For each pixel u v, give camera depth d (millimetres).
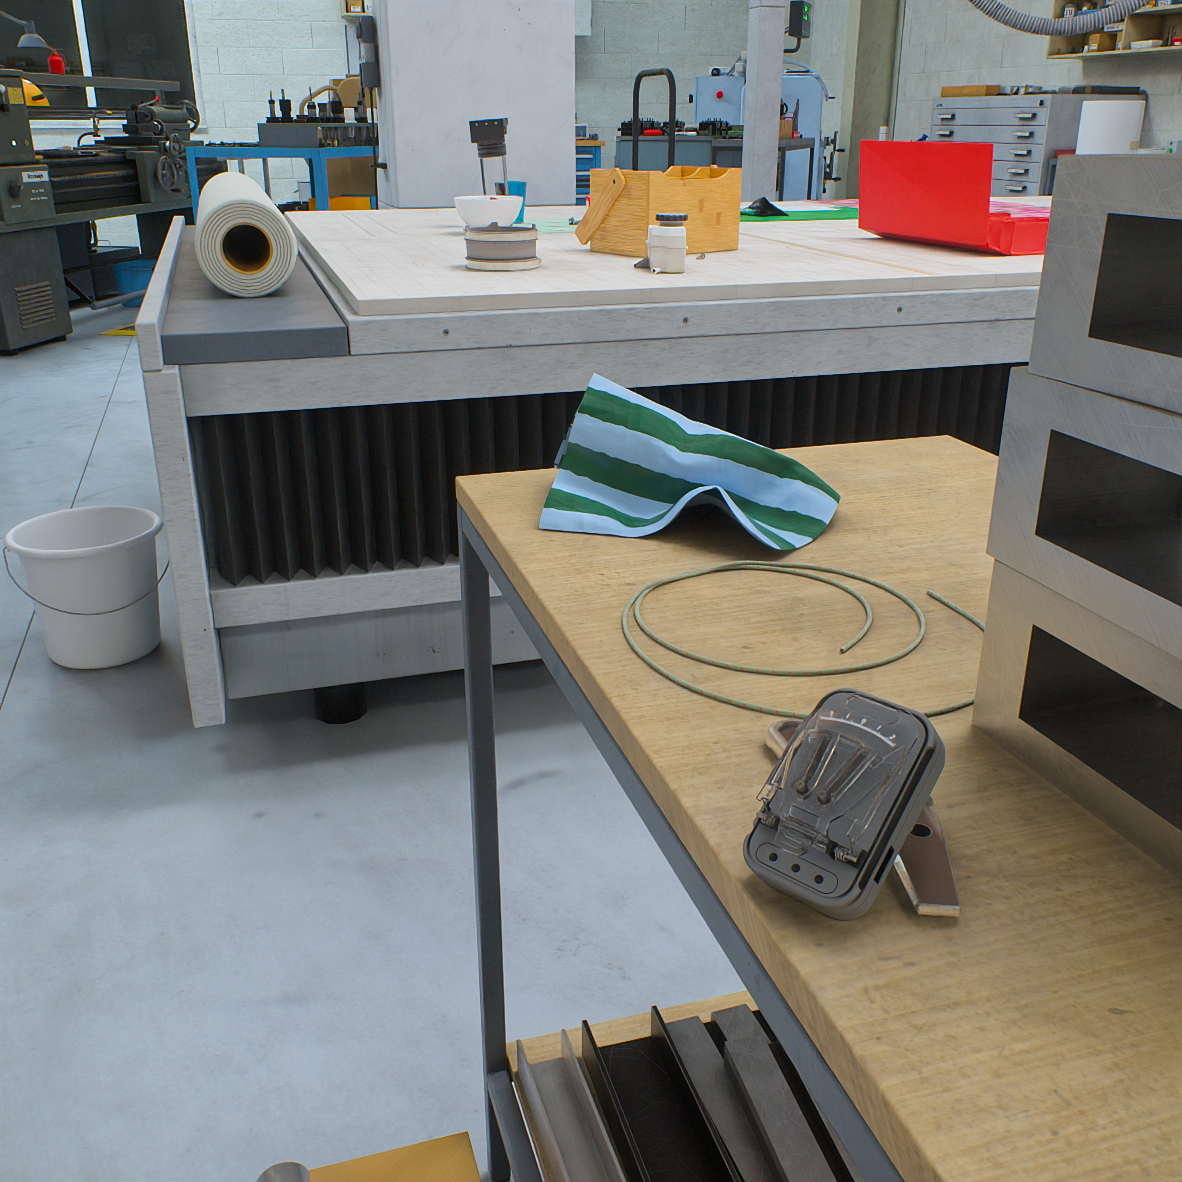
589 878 1744
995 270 2129
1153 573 461
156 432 1701
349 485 1911
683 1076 1103
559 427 1949
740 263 2233
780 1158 995
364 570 1942
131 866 1772
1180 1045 371
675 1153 1066
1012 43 8046
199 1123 1318
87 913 1667
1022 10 7912
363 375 1804
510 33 3772
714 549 800
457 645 2156
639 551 796
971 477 962
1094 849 471
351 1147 1287
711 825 487
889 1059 365
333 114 5053
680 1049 1153
